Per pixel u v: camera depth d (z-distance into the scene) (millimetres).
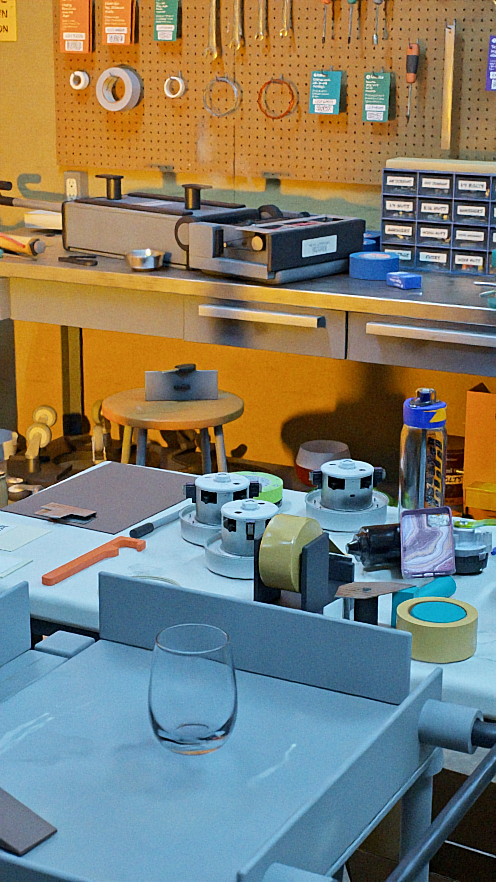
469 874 2534
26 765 1335
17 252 4195
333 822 1168
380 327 3574
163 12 4429
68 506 2501
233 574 2217
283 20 4258
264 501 2282
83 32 4549
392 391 4452
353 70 4243
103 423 4694
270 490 2508
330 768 1332
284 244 3682
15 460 4567
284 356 4590
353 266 3815
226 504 2267
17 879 1050
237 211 4005
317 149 4351
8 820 1218
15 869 1049
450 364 3552
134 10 4472
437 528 2228
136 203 4152
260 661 1511
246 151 4456
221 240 3783
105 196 4299
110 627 1589
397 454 4494
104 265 3994
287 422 4640
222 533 2252
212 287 3771
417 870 1101
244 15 4356
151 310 3906
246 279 3774
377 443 4516
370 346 3635
